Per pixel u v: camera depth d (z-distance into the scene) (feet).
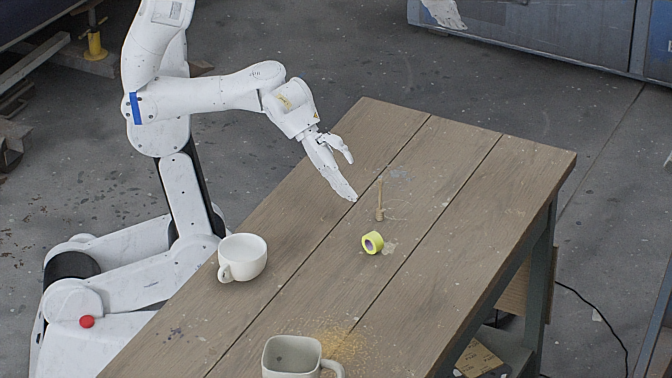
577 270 15.319
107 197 16.410
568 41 18.382
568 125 17.629
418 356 10.122
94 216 16.110
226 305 10.570
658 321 12.311
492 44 19.247
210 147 17.239
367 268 10.925
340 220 11.439
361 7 20.087
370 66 18.773
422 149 12.235
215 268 10.923
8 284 15.131
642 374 12.237
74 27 19.655
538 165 12.044
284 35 19.443
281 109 10.888
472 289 10.722
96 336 12.558
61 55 18.038
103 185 16.603
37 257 15.508
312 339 9.608
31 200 16.364
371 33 19.485
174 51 11.595
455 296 10.657
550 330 14.532
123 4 20.187
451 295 10.666
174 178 12.282
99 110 17.919
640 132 17.504
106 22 19.763
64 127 17.605
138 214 16.140
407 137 12.382
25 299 14.931
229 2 20.216
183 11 10.667
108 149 17.209
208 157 17.066
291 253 11.073
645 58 18.055
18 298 14.943
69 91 18.290
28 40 18.191
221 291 10.701
